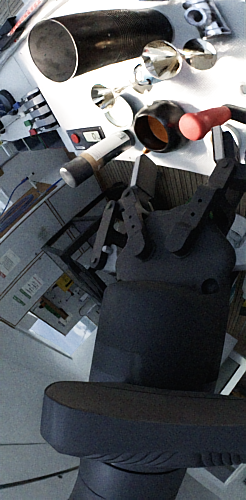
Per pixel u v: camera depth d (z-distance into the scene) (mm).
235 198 115
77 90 392
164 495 87
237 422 53
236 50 137
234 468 4513
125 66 268
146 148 383
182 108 296
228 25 104
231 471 4528
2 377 1629
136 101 341
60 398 58
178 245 108
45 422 56
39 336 3958
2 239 1832
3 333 2521
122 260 148
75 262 1476
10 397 1468
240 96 205
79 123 512
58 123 583
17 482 703
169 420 54
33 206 1918
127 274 142
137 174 156
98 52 145
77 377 3613
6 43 271
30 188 2241
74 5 147
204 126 208
